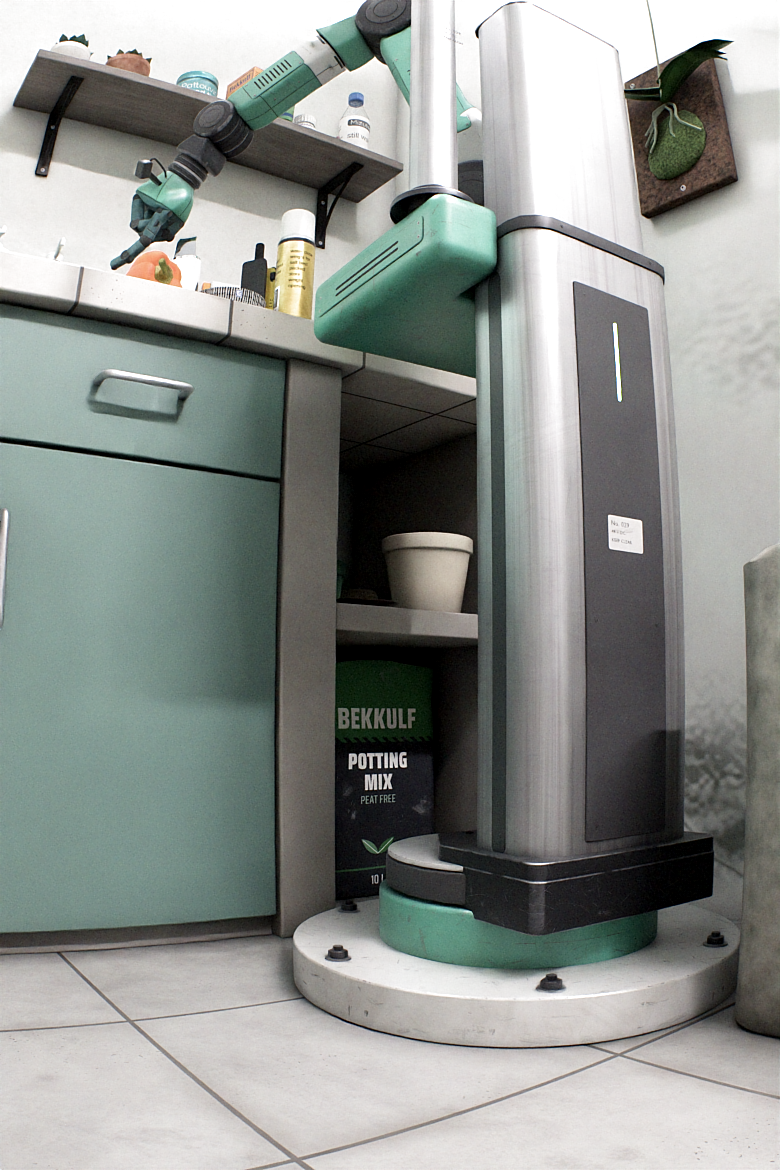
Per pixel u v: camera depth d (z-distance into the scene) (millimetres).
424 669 1442
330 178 1731
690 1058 644
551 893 744
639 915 838
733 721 1158
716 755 1175
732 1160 459
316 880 1102
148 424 1027
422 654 1550
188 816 1014
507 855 789
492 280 873
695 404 1243
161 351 1043
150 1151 475
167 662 1019
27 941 893
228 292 1137
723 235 1207
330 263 1786
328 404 1179
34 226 1400
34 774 907
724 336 1205
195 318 1046
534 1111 563
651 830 835
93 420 985
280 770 1090
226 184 1647
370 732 1370
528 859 765
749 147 1166
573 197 892
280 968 932
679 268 1273
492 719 830
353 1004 758
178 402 1053
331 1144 510
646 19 1327
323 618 1146
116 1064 615
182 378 1058
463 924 807
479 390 883
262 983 872
